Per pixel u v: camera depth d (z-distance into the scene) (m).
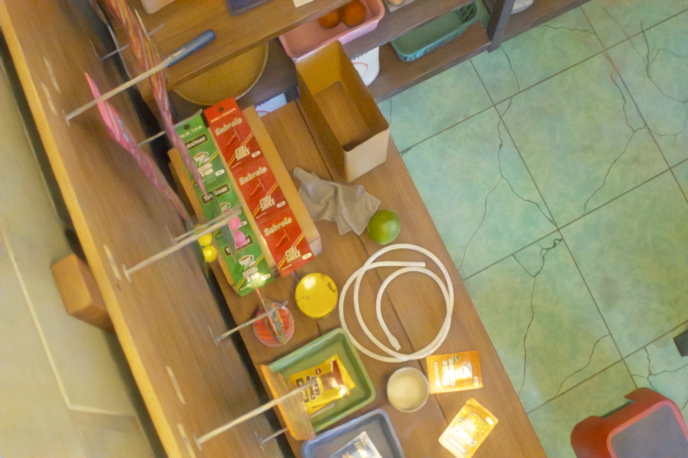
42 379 0.531
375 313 1.816
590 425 2.392
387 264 1.828
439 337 1.795
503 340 2.536
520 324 2.544
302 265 1.683
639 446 2.251
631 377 2.508
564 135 2.659
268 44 2.249
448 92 2.692
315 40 2.245
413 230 1.849
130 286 0.788
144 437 0.738
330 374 1.773
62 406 0.547
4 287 0.536
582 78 2.696
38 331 0.576
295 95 2.611
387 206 1.861
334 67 1.848
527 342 2.533
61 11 1.150
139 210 1.084
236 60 2.238
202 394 0.923
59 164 0.720
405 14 2.260
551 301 2.556
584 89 2.688
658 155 2.641
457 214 2.614
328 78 1.880
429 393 1.781
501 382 1.782
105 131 1.085
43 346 0.572
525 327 2.542
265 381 1.791
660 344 2.524
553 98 2.683
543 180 2.631
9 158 0.687
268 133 1.898
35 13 0.912
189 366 0.923
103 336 0.757
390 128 2.672
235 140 1.734
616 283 2.563
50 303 0.627
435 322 1.809
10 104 0.771
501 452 1.753
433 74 2.684
